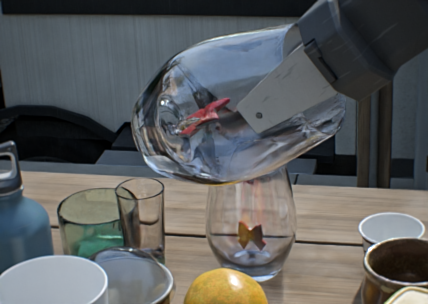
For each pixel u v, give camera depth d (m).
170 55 3.188
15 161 0.826
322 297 0.953
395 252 0.847
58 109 3.335
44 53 3.274
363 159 2.661
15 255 0.823
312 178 2.917
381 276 0.853
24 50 3.284
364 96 0.524
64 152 3.452
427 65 2.443
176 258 1.034
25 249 0.825
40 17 3.222
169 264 1.024
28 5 3.199
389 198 1.136
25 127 3.442
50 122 3.414
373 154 2.630
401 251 0.848
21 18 3.236
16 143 3.471
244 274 0.878
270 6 3.041
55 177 1.227
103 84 3.279
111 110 3.314
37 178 1.227
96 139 3.457
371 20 0.508
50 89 3.326
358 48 0.503
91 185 1.202
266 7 3.045
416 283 0.857
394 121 2.971
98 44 3.222
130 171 3.017
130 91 3.270
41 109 3.347
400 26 0.503
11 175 0.830
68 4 3.170
